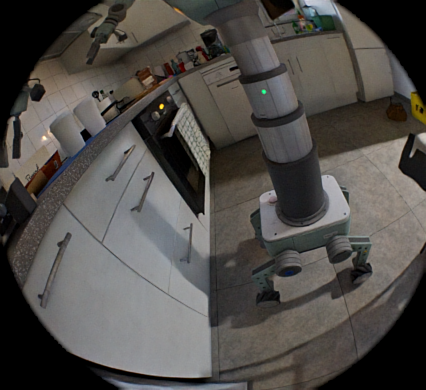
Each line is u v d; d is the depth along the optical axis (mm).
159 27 1480
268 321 755
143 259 550
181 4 213
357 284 672
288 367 530
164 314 516
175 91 1510
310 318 675
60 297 242
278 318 747
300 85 1697
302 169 498
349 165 1215
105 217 467
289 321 711
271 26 1712
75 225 361
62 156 914
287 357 573
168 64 1877
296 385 435
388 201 860
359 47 1243
